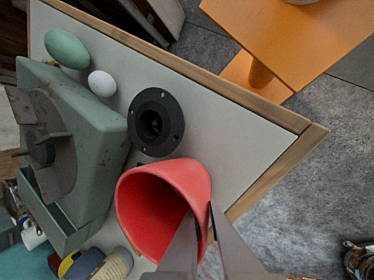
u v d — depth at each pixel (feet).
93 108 0.617
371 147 2.172
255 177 0.524
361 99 2.125
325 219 2.618
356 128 2.207
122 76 0.734
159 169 0.351
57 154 0.710
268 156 0.490
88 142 0.562
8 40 3.398
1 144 3.089
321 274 2.823
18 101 0.684
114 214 1.033
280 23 0.858
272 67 0.918
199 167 0.532
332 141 2.366
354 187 2.349
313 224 2.722
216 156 0.579
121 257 0.980
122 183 0.425
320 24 0.782
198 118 0.583
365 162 2.233
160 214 0.561
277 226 3.037
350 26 0.734
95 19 0.743
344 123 2.258
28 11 1.041
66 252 0.835
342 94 2.207
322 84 2.289
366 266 2.269
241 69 2.748
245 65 2.704
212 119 0.557
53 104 0.617
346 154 2.317
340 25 0.749
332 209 2.542
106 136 0.540
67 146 0.635
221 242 0.224
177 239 0.247
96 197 0.747
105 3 3.485
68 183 0.705
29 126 0.808
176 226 0.522
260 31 0.911
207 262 4.140
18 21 3.358
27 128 0.826
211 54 2.986
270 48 0.904
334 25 0.759
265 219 3.126
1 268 1.443
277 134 0.465
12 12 3.220
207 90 0.544
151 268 0.947
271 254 3.214
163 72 0.618
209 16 1.034
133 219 0.486
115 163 0.705
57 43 0.657
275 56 0.900
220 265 3.942
